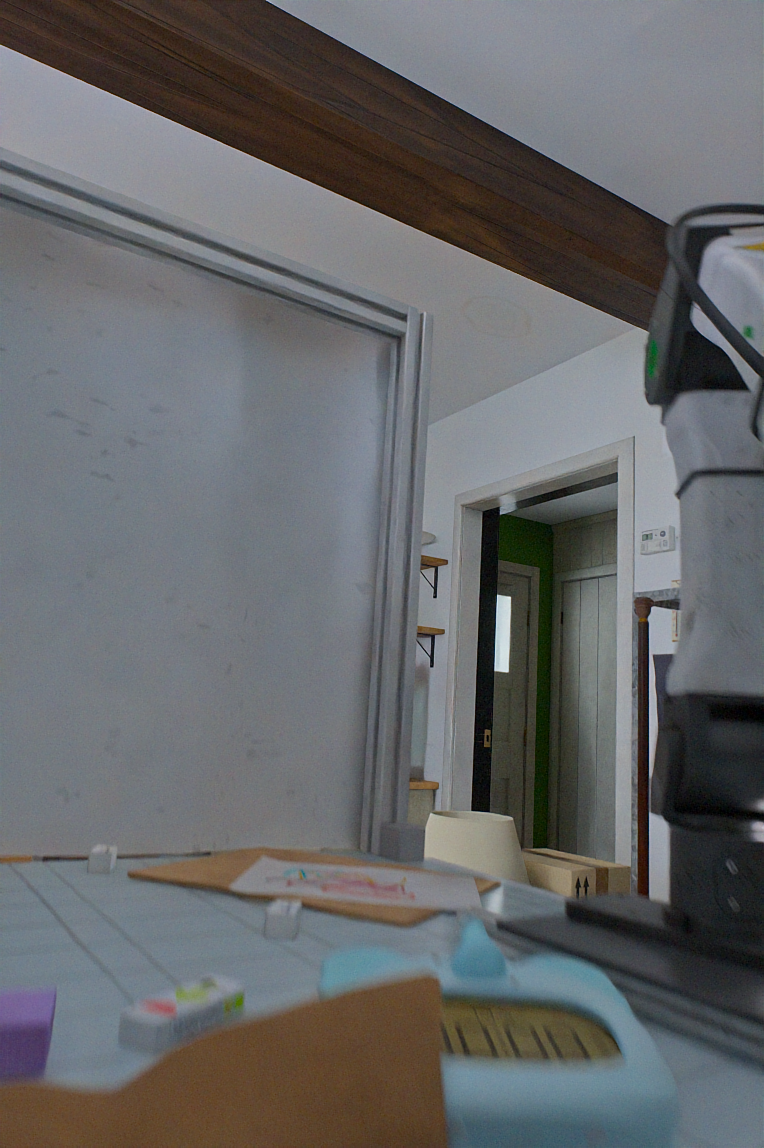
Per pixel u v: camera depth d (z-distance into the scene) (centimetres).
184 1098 27.6
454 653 356.2
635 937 50.8
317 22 173.9
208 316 96.0
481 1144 24.7
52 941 51.6
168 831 85.6
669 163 209.9
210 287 96.6
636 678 200.7
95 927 55.5
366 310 101.0
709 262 47.5
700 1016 42.1
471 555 367.0
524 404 342.9
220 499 93.5
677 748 49.0
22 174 81.2
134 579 87.7
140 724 85.9
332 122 175.7
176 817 86.2
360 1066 25.7
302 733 97.0
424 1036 26.1
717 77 181.9
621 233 221.8
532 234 208.9
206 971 47.5
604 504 486.7
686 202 224.7
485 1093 24.9
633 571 279.3
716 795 47.8
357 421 105.2
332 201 233.6
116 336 90.5
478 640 363.2
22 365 84.6
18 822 79.8
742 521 50.2
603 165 212.2
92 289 89.8
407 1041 26.1
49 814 80.9
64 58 160.8
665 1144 25.5
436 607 375.3
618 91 187.5
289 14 171.7
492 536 375.1
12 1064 32.6
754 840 48.3
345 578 101.4
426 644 377.7
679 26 169.5
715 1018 41.4
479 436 366.6
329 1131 24.5
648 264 226.3
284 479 99.8
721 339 46.9
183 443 92.4
